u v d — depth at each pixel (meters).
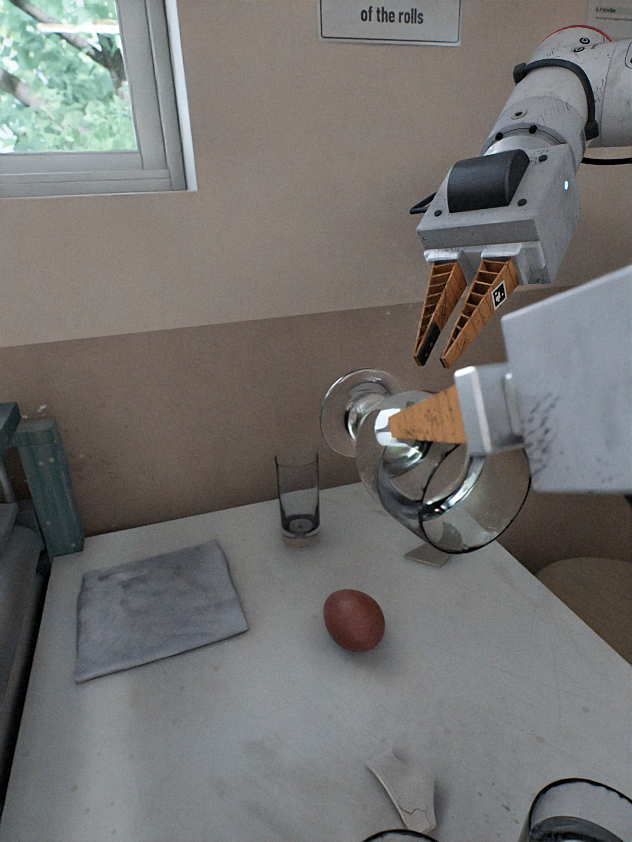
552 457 0.177
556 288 0.946
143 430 0.807
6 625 0.545
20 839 0.416
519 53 0.779
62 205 0.671
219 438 0.850
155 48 0.746
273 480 0.908
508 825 0.411
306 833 0.412
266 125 0.710
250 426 0.859
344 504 0.839
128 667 0.559
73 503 0.740
